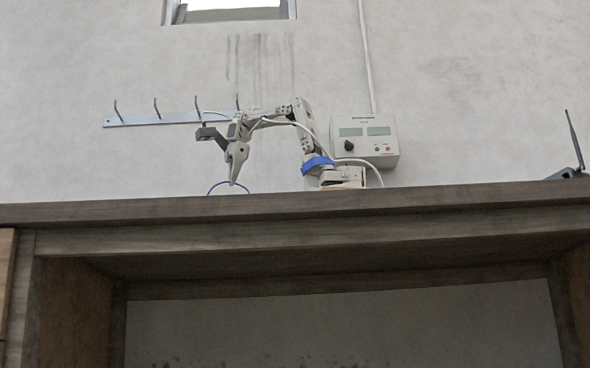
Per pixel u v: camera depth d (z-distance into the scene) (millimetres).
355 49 1672
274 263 1168
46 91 1600
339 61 1652
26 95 1594
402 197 839
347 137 1435
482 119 1568
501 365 1268
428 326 1311
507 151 1523
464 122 1563
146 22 1716
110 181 1471
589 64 1666
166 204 831
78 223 827
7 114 1564
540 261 1337
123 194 1455
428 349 1286
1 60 1654
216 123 1553
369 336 1300
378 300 1339
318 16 1729
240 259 1115
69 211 823
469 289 1351
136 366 1261
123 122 1547
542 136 1547
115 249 832
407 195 841
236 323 1311
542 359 1273
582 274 1195
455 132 1548
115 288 1264
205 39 1685
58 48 1672
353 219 858
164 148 1517
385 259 1192
